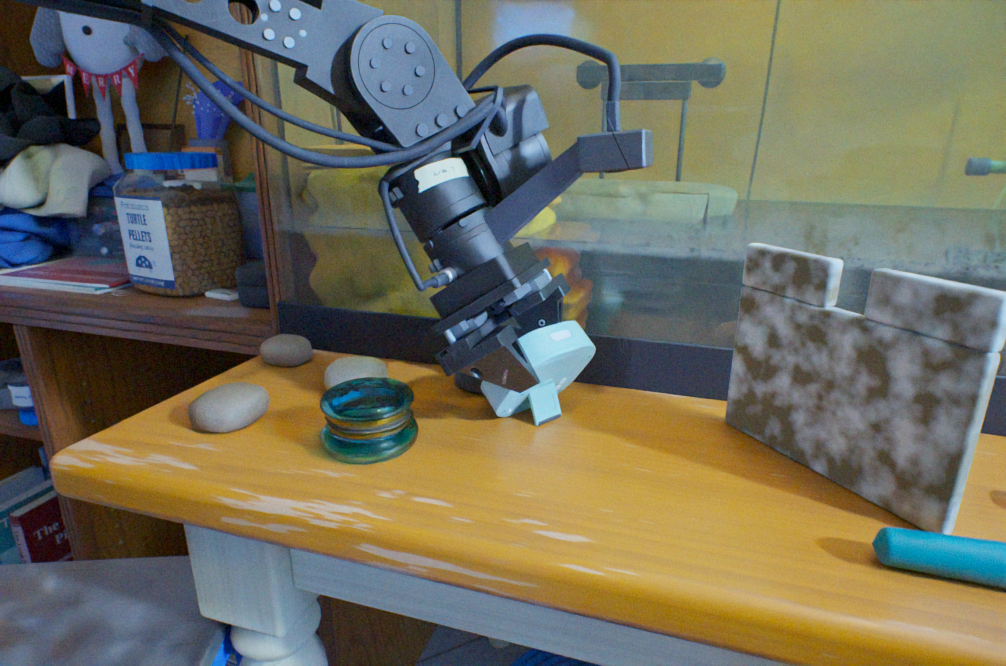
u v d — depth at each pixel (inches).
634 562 12.39
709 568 12.24
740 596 11.57
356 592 17.76
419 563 13.39
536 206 16.02
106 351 37.98
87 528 37.84
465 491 14.79
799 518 13.87
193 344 29.90
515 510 14.06
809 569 12.24
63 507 36.98
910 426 13.35
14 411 39.96
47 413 34.80
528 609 16.05
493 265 15.74
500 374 15.94
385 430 15.88
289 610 18.48
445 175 16.29
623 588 12.05
